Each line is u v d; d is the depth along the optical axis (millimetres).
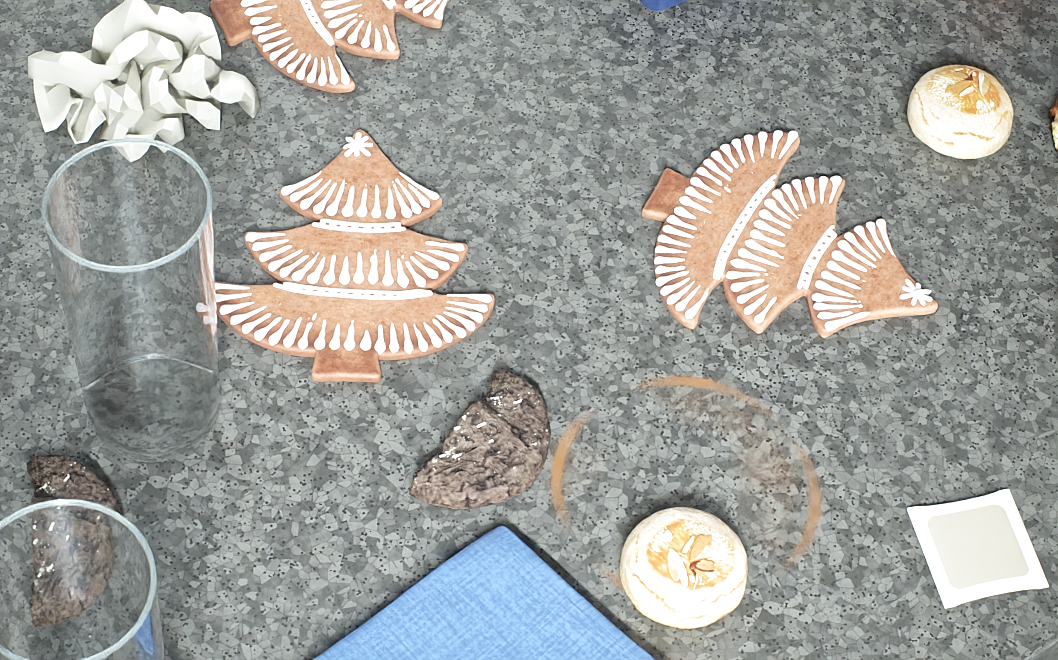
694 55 1115
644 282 1026
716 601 907
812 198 1055
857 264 1032
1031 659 921
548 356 997
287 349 984
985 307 1030
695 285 1019
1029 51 1135
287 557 925
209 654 895
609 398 985
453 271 1018
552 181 1059
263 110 1074
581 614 905
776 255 1033
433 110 1081
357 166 1049
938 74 1090
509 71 1100
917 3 1150
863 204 1063
